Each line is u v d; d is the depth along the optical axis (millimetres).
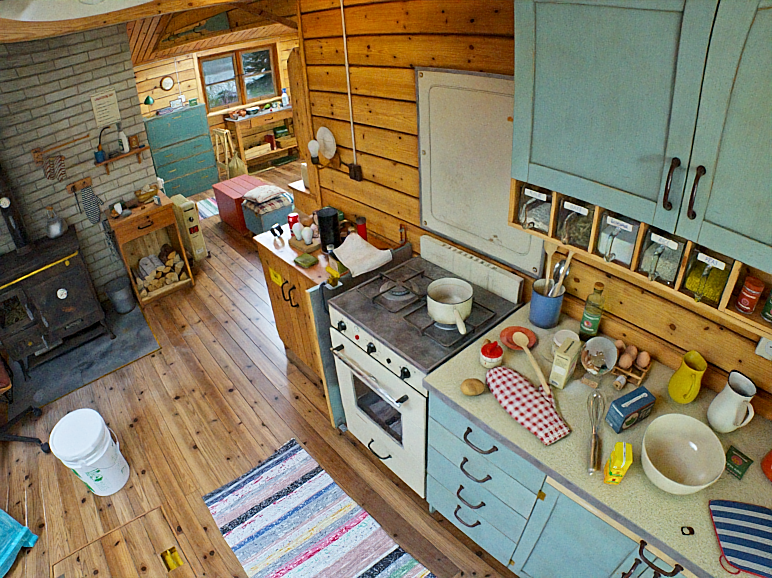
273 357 2742
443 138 1645
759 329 734
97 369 2673
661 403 1117
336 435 2204
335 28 1868
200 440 2188
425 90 1609
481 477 1318
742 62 596
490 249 1689
